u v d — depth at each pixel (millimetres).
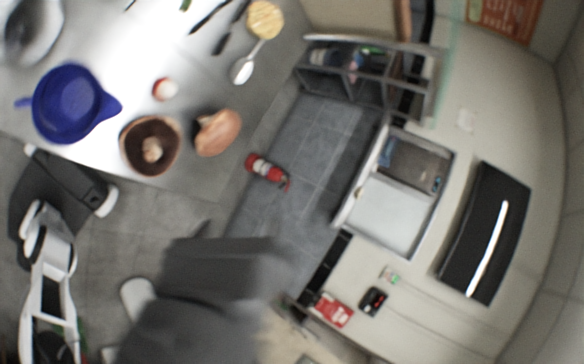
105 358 940
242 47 372
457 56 1189
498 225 803
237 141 489
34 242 254
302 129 1798
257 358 85
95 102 203
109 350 1059
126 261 1157
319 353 1976
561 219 472
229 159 494
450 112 1188
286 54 473
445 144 1178
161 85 266
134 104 265
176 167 387
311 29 490
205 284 119
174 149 332
